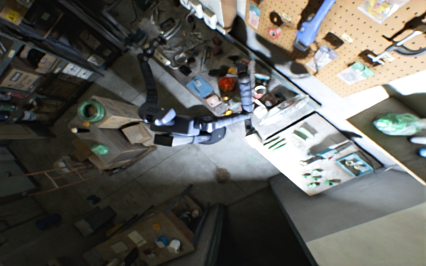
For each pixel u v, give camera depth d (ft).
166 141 2.684
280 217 6.335
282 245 6.430
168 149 7.323
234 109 3.629
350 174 3.339
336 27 1.538
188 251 4.351
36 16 4.983
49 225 9.156
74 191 9.214
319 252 2.363
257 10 1.972
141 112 2.157
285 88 3.313
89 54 6.517
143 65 3.031
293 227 3.303
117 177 8.278
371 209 2.540
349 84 2.020
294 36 2.030
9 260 5.326
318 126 3.399
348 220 2.587
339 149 2.953
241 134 3.648
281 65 2.940
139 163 7.824
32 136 8.109
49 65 6.033
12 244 8.109
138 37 3.890
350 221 2.551
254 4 2.079
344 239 2.335
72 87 7.555
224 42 3.533
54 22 5.367
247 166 6.462
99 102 5.198
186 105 6.869
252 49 3.242
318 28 1.580
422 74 1.391
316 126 3.409
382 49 1.400
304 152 3.505
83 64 7.263
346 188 3.304
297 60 2.381
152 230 4.594
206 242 4.431
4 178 8.865
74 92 7.840
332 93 2.524
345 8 1.347
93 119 4.999
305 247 2.720
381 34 1.312
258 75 3.042
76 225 7.319
